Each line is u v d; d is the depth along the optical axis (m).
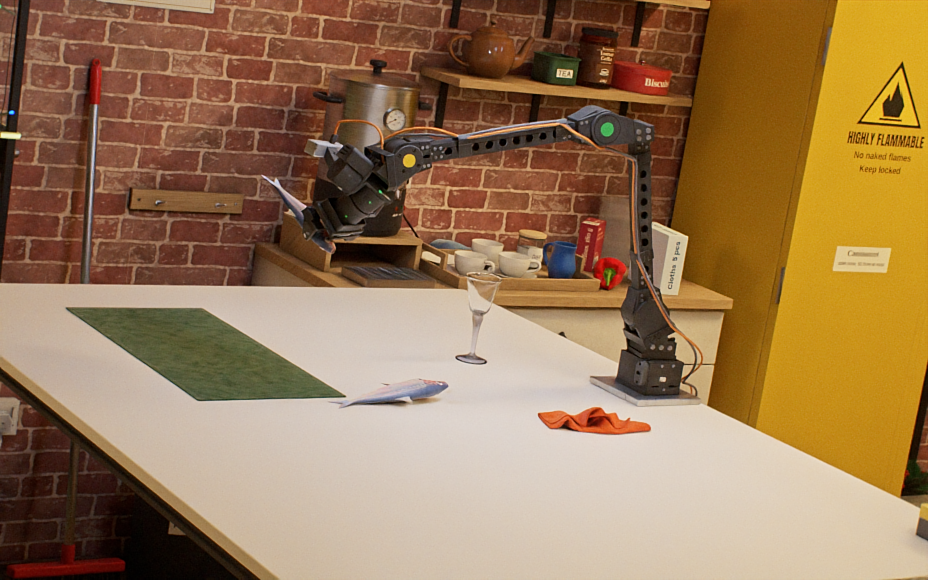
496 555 2.865
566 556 2.908
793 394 5.480
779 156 5.379
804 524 3.244
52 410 3.319
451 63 5.269
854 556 3.123
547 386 3.859
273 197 5.091
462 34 5.146
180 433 3.204
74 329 3.736
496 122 5.390
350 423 3.404
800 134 5.311
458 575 2.761
